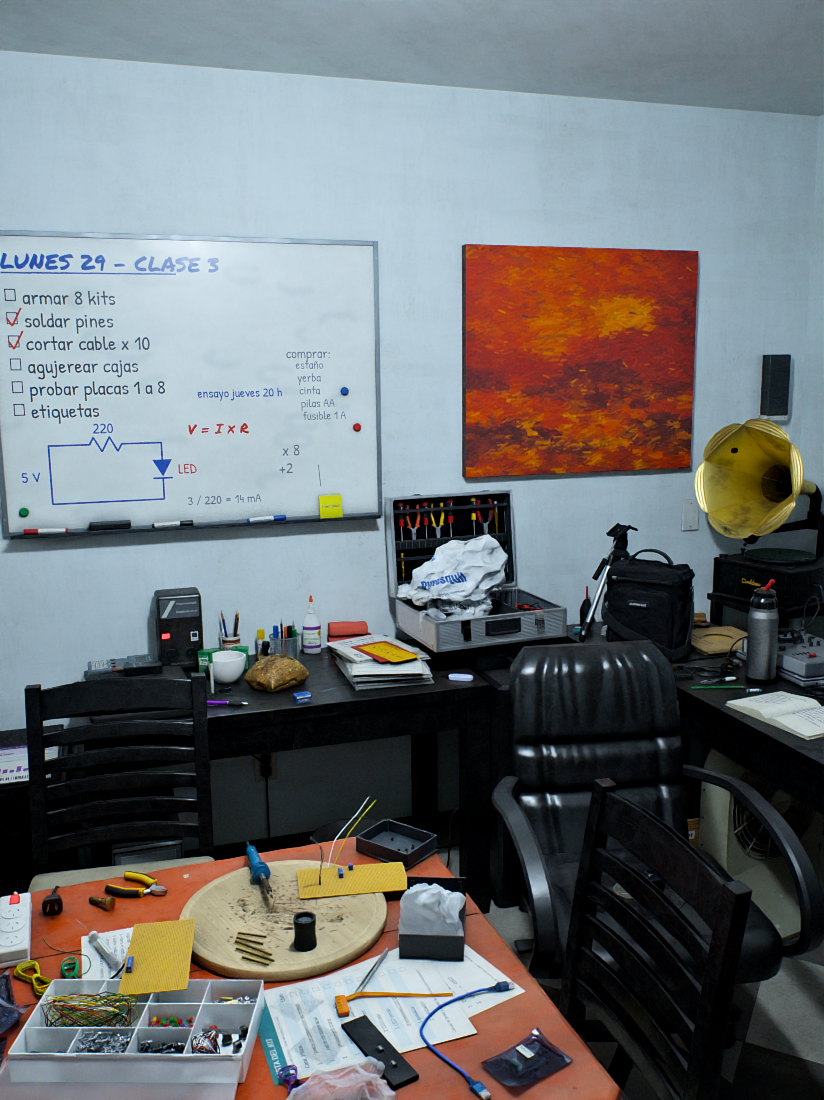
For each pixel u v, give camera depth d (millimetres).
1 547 3040
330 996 1513
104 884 1855
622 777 2523
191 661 3140
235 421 3182
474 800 3023
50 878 2418
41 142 2891
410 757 3583
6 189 2883
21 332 2946
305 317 3196
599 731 2525
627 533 3446
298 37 2739
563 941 2090
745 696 2842
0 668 3097
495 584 3213
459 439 3441
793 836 2181
